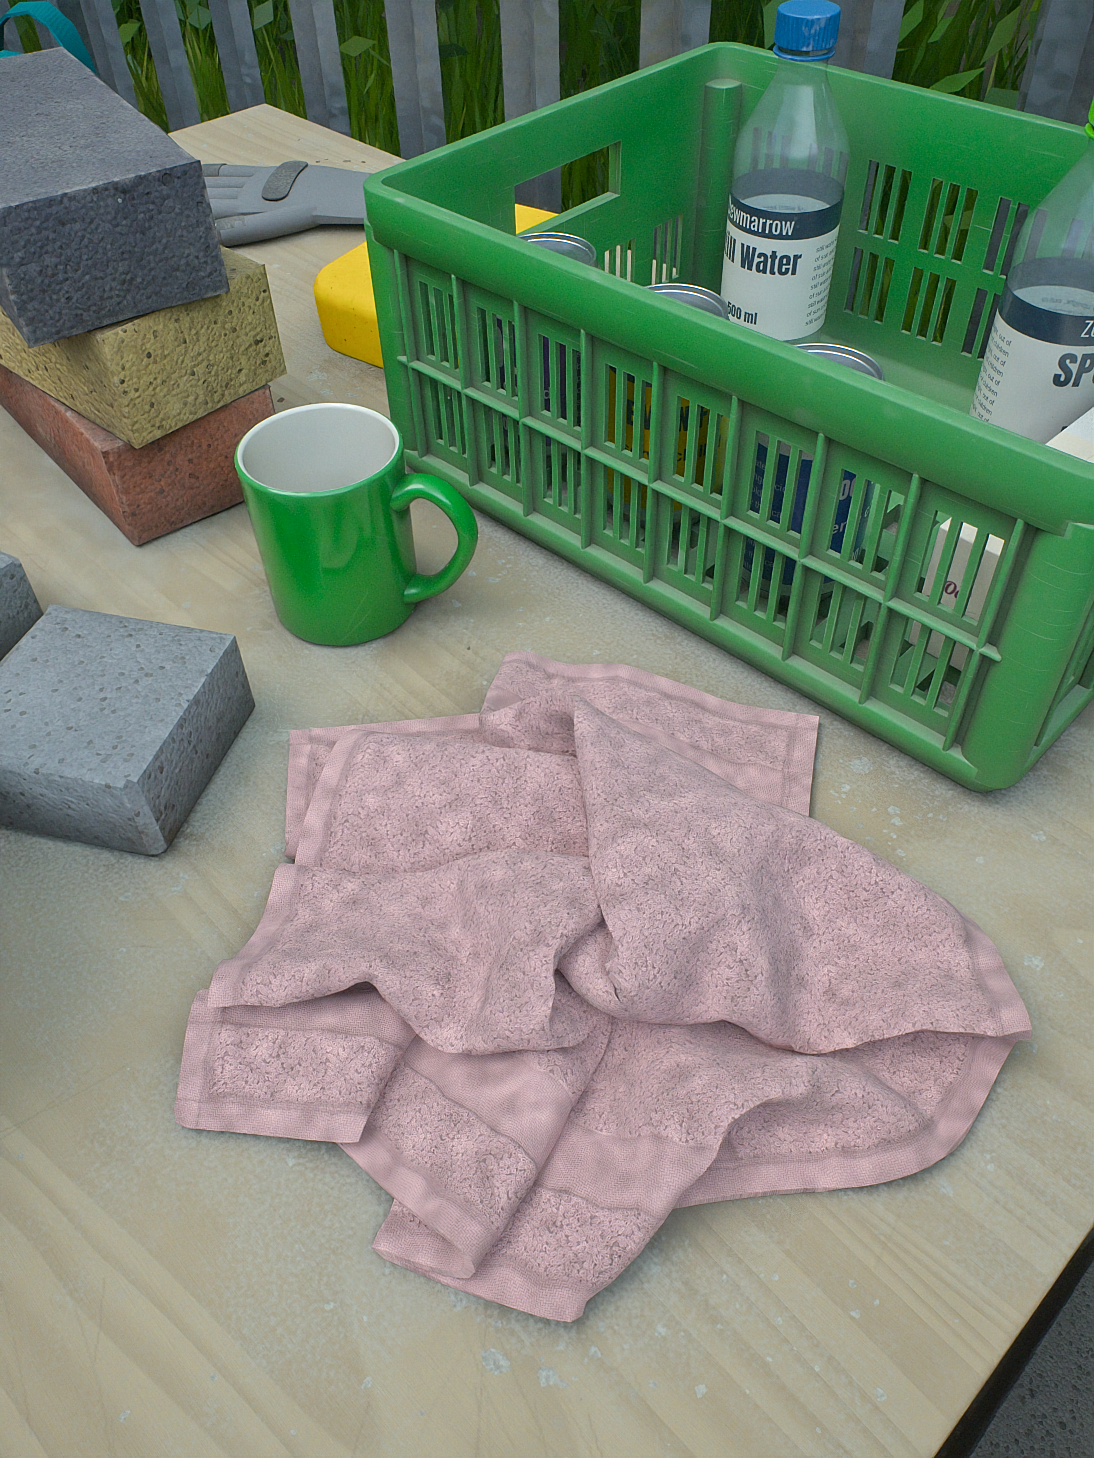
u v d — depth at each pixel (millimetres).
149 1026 442
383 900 453
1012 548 420
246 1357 361
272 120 1122
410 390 635
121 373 573
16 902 484
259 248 921
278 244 926
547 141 644
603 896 401
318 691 568
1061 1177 394
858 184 699
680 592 576
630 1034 425
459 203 620
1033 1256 376
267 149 1069
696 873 408
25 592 580
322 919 450
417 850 472
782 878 432
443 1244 374
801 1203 390
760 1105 400
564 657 581
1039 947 457
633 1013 395
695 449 518
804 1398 350
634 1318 366
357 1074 405
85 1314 371
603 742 445
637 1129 386
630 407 577
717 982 402
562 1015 402
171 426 610
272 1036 415
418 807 478
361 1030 414
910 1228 383
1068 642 435
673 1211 389
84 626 529
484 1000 406
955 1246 379
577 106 648
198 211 549
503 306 554
